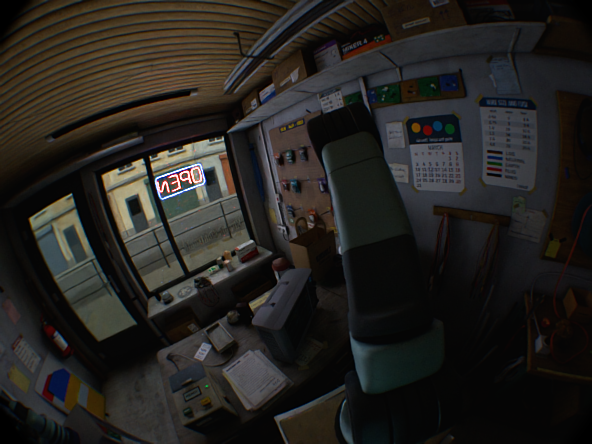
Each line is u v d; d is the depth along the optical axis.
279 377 0.502
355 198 0.190
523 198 0.451
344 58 0.683
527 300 0.435
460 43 0.328
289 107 1.396
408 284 0.138
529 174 0.396
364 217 0.179
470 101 0.505
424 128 0.753
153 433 0.558
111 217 1.242
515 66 0.243
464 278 0.822
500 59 0.281
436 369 0.108
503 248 0.591
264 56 0.675
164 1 0.211
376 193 0.181
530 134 0.331
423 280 0.137
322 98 1.134
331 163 0.218
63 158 0.680
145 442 0.375
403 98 0.752
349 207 0.189
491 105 0.432
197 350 0.646
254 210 2.276
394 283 0.145
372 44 0.551
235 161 2.068
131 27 0.235
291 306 0.569
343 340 0.632
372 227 0.172
